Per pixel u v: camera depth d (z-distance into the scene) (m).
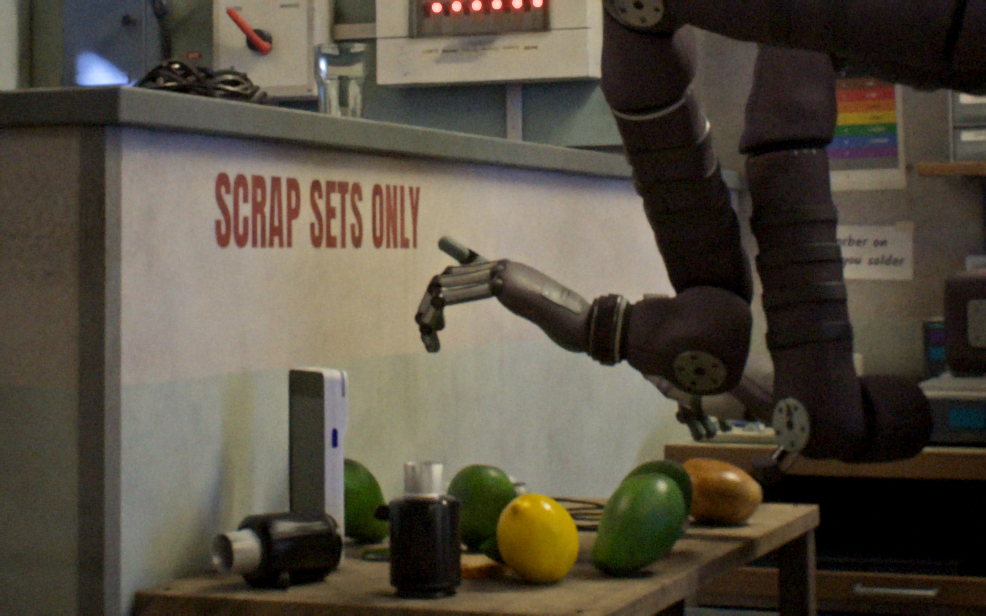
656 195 1.936
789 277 1.916
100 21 3.972
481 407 2.480
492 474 1.907
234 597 1.702
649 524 1.785
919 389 1.948
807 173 1.932
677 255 1.971
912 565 2.944
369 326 2.197
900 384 1.941
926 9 1.692
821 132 1.945
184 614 1.716
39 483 1.730
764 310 1.941
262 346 1.973
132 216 1.766
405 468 1.710
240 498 1.921
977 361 1.698
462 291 1.992
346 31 3.874
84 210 1.731
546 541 1.729
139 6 3.944
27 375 1.742
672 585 1.775
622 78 1.848
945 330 1.716
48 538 1.724
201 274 1.871
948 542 3.331
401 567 1.689
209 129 1.852
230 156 1.930
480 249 2.497
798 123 1.940
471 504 1.898
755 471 1.964
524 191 2.644
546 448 2.681
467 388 2.442
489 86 3.779
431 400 2.342
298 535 1.753
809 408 1.892
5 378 1.749
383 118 3.849
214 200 1.898
